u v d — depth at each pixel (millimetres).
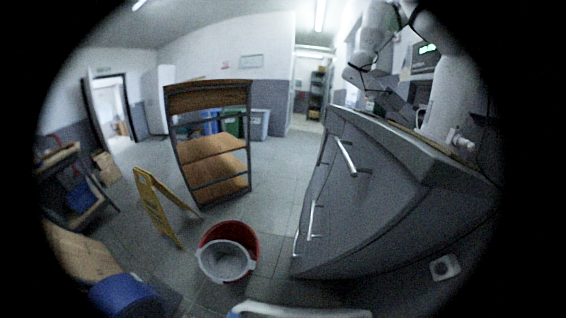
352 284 383
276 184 1288
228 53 1583
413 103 294
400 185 95
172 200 726
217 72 1868
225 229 636
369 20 105
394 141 102
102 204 488
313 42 2021
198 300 318
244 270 379
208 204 973
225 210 970
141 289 159
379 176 143
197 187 824
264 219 926
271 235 805
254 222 896
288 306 303
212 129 2252
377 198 135
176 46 1442
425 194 66
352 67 256
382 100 271
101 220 491
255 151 1884
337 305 310
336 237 221
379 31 119
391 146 108
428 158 53
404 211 83
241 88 668
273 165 1584
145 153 1757
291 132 2779
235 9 761
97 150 1159
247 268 383
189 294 336
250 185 1149
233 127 2141
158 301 175
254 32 1242
